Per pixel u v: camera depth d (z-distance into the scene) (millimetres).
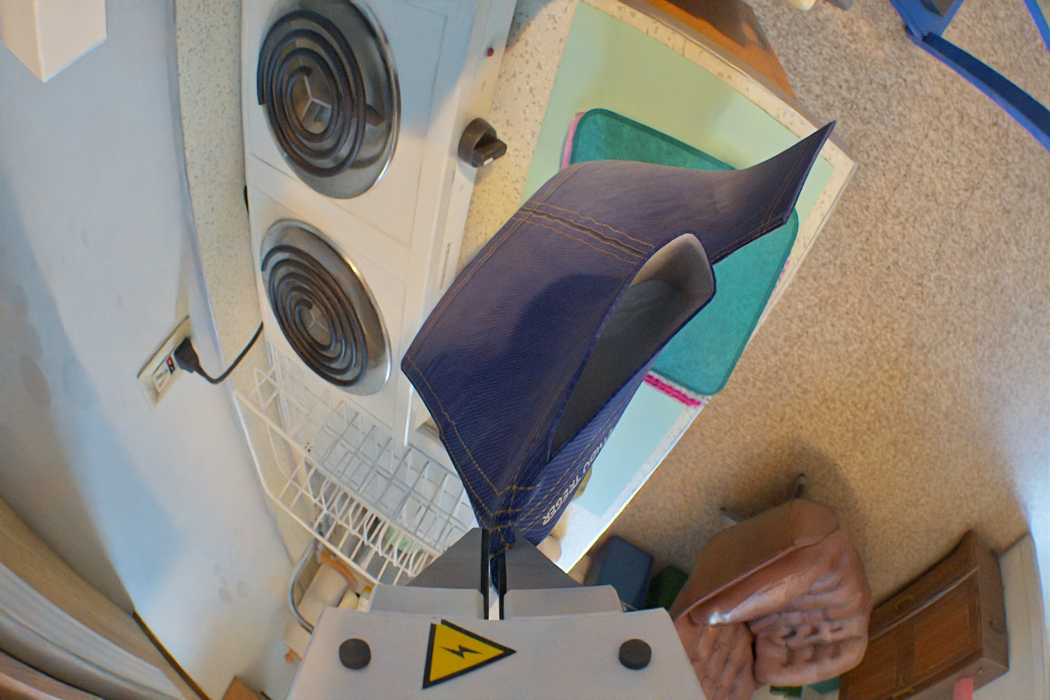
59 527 351
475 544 132
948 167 826
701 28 337
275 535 1106
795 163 205
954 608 1224
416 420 591
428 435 658
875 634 1685
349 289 491
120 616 459
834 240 1122
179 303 524
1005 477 1119
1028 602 967
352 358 496
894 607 1644
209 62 389
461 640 79
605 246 252
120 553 496
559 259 260
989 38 570
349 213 407
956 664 1060
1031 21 444
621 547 2258
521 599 100
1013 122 629
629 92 324
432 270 417
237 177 526
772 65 376
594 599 100
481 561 128
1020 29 484
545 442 124
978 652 964
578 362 133
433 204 365
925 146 841
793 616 1511
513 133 382
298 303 487
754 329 387
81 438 383
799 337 1332
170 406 565
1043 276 741
